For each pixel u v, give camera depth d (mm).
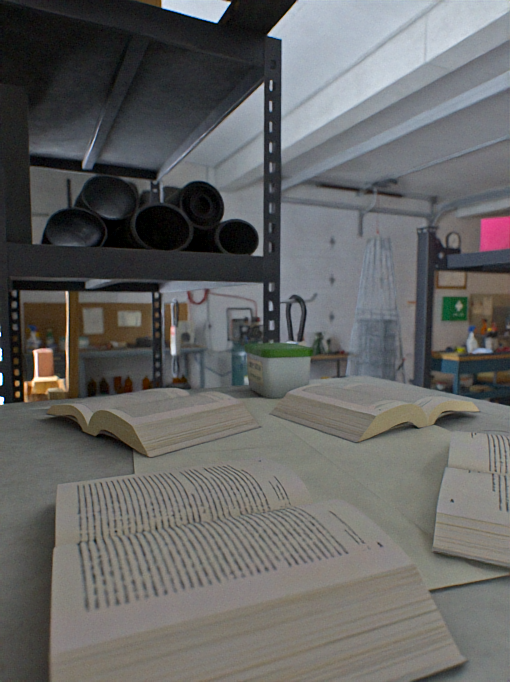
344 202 6738
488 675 173
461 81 3620
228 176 5502
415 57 2825
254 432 493
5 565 245
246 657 161
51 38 862
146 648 155
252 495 279
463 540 250
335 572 193
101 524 245
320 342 6042
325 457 413
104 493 273
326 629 174
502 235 3954
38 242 5083
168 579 182
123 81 978
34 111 1190
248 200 6099
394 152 5314
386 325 3124
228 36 850
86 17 748
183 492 276
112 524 246
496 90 3189
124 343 5189
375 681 165
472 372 4338
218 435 473
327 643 171
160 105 1152
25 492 340
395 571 197
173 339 1787
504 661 180
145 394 571
